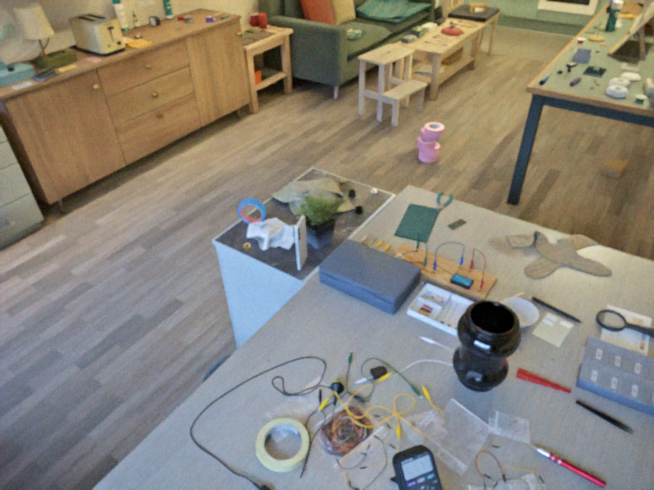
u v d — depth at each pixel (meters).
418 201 1.761
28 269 2.672
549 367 1.189
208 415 1.107
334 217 1.780
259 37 3.993
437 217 1.682
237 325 1.931
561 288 1.400
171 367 2.140
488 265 1.484
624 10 3.742
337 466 1.001
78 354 2.207
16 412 1.982
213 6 3.972
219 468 1.011
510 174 3.338
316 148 3.691
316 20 4.355
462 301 1.354
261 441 1.031
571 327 1.283
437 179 3.308
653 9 3.168
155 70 3.216
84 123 2.936
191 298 2.471
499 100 4.316
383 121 4.033
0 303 2.472
